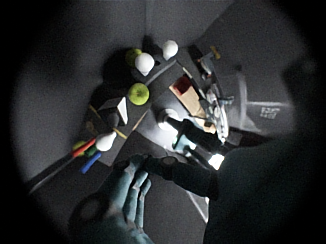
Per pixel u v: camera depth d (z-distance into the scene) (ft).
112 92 0.538
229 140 3.131
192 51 1.223
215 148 0.840
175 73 0.814
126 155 1.353
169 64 0.642
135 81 0.635
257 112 1.103
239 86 1.296
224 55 0.941
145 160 0.177
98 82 0.373
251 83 0.829
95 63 0.198
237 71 0.958
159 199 0.662
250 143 1.858
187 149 1.722
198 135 1.315
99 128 0.518
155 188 0.929
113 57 0.315
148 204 0.459
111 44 0.182
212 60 1.412
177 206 0.591
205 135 1.151
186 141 1.653
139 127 3.517
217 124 2.348
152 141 3.893
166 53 0.471
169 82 0.811
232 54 0.712
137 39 0.318
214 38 0.673
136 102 0.539
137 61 0.326
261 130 1.138
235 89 1.567
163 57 0.580
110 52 0.241
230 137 3.186
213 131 4.324
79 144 0.270
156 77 0.727
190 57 1.244
